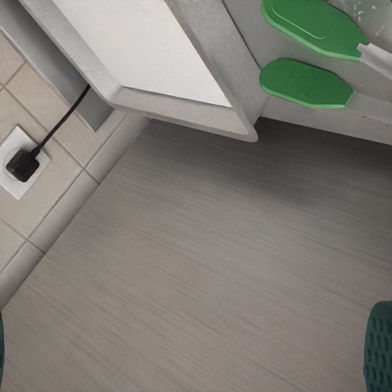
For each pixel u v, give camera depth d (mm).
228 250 737
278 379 605
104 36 789
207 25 611
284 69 627
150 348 706
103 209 904
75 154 973
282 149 795
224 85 633
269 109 759
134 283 781
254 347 640
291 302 650
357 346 585
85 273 839
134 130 1045
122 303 771
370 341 133
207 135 888
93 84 882
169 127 945
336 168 731
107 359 728
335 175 725
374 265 628
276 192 755
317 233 687
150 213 847
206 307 702
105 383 708
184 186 846
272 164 787
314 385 583
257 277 692
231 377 632
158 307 737
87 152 988
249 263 709
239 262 717
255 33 637
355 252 648
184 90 777
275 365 615
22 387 769
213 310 694
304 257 677
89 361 740
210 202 802
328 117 689
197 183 836
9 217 919
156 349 701
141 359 703
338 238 670
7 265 939
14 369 795
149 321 731
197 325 693
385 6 491
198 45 595
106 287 802
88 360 742
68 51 840
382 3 490
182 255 769
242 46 655
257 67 682
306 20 519
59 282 854
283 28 517
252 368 626
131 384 689
